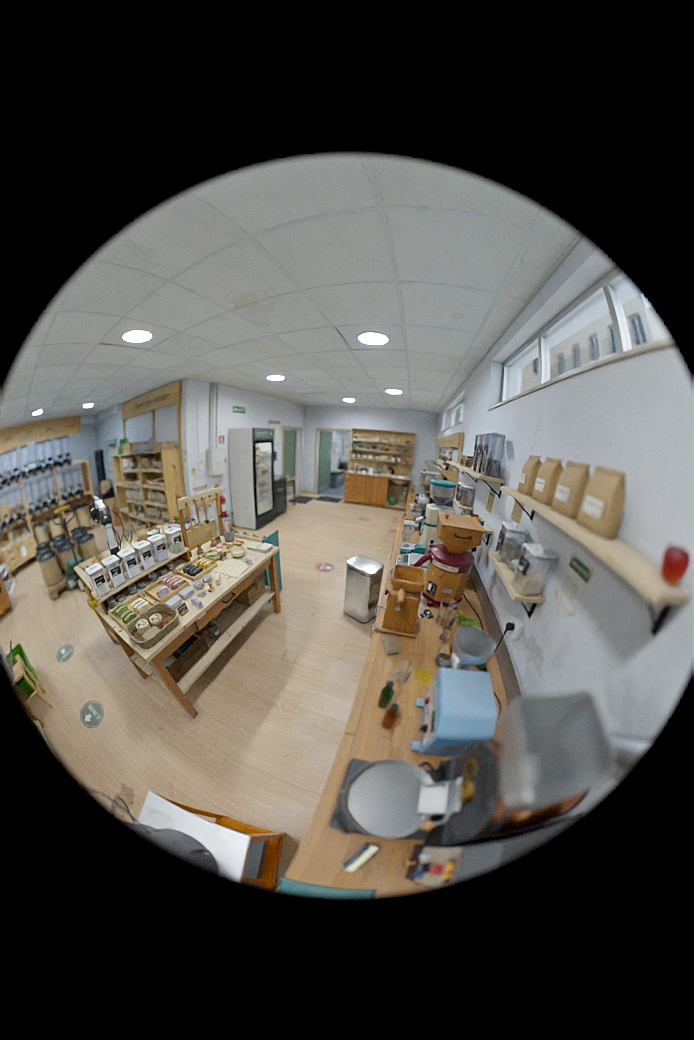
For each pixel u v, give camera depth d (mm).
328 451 7815
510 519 1196
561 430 700
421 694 823
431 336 1565
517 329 958
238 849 178
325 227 485
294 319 1430
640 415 269
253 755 1000
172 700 1203
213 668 1598
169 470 3001
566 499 535
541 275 460
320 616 2411
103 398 2444
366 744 619
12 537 1355
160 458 3280
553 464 640
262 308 1209
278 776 896
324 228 491
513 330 1018
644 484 291
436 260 645
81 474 3676
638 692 167
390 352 2087
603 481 381
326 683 1645
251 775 863
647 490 281
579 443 586
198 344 1640
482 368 1822
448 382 2843
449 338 1529
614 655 303
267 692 1496
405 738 637
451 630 1193
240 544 2097
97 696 897
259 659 1788
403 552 2068
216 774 800
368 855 201
